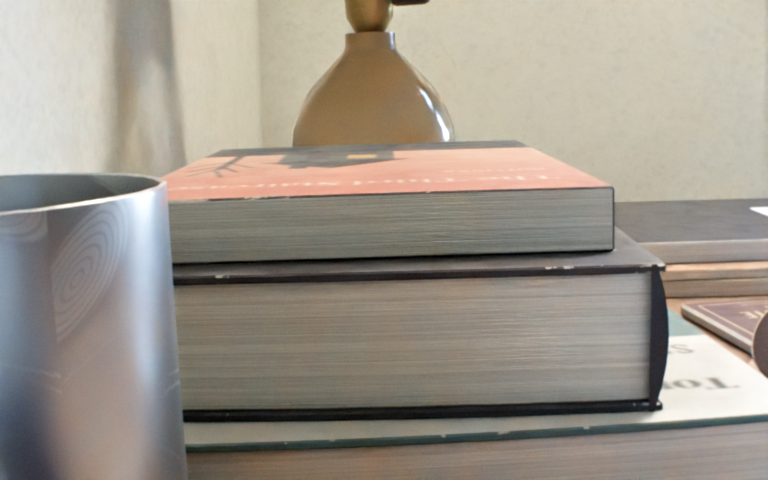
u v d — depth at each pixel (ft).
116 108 1.899
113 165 1.875
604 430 0.855
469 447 0.862
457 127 3.792
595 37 3.729
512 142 1.544
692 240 1.910
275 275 0.875
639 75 3.745
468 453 0.863
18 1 1.402
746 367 1.000
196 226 0.927
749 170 3.787
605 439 0.867
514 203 0.924
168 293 0.586
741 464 0.876
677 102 3.756
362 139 2.035
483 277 0.871
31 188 0.696
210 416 0.895
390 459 0.861
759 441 0.874
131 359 0.540
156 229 0.566
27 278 0.486
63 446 0.505
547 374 0.891
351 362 0.894
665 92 3.752
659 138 3.778
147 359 0.553
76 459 0.511
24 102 1.428
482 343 0.888
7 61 1.363
